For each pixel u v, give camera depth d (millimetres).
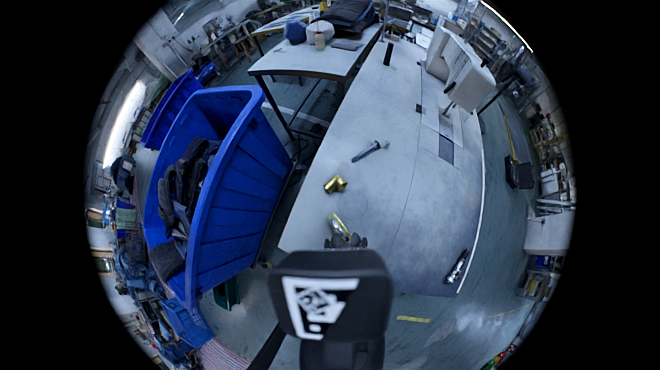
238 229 576
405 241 278
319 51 453
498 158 1024
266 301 920
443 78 364
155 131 566
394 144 326
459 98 229
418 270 260
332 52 445
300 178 1112
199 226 304
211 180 320
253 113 378
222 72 1706
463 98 219
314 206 307
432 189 297
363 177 314
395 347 716
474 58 122
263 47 1763
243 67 1621
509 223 826
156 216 426
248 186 549
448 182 297
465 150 311
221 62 1765
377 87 370
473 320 603
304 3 1737
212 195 337
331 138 338
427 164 310
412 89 366
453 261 252
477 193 281
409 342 712
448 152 317
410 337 731
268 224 901
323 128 1201
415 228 282
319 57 439
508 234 797
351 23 417
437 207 287
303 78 1378
